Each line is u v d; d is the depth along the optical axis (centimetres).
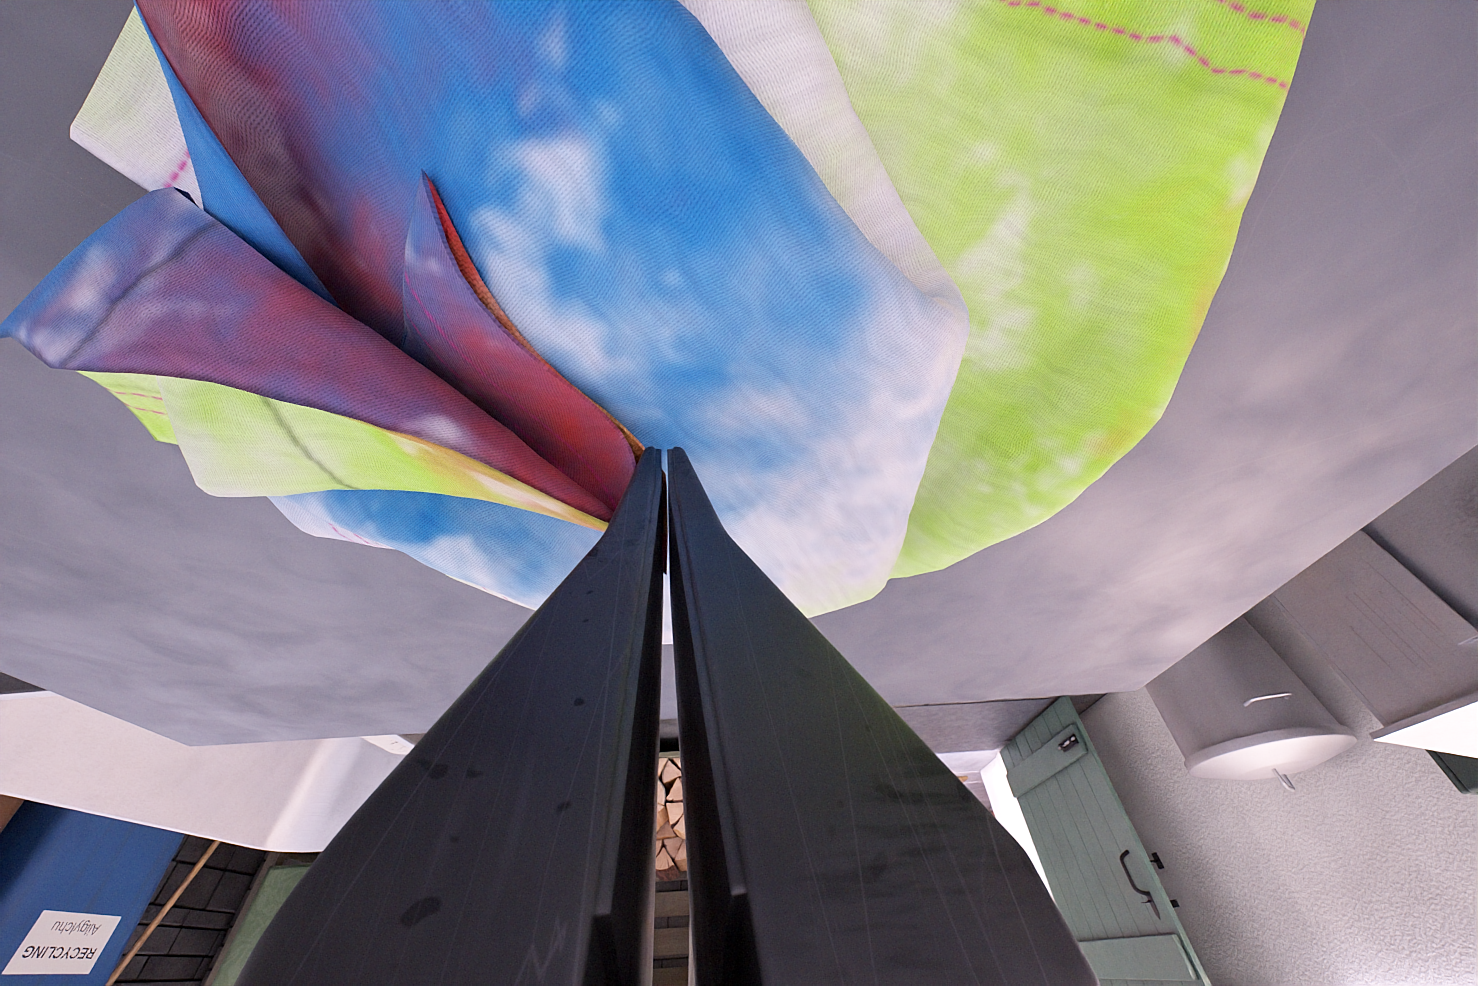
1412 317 12.5
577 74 6.1
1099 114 8.5
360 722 27.0
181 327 6.8
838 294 7.2
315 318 7.2
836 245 7.0
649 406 8.9
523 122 6.5
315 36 7.0
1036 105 8.5
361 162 7.7
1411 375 13.8
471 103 6.6
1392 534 90.5
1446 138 9.6
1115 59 8.0
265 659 21.5
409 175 7.4
